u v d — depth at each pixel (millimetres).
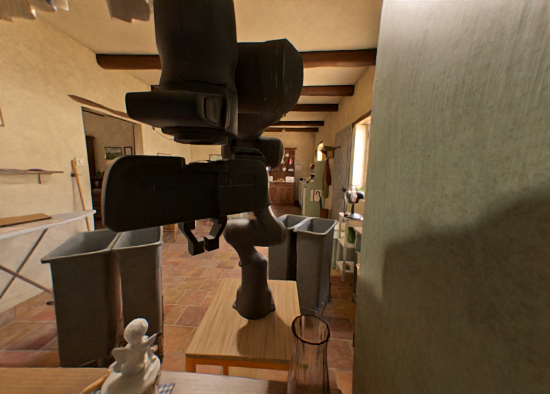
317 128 6886
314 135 7610
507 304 135
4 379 502
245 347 690
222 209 262
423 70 216
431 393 199
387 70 291
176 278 2547
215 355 664
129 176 190
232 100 232
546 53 122
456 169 170
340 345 1636
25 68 1976
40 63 2080
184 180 230
